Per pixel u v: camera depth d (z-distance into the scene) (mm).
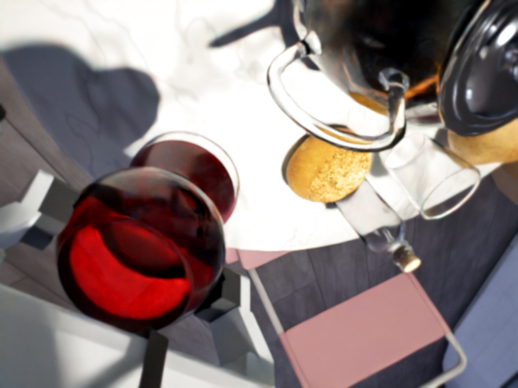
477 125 215
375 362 893
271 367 155
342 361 896
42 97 235
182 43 247
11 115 994
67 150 264
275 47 275
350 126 358
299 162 336
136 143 280
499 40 173
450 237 2589
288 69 291
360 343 912
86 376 100
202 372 124
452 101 194
